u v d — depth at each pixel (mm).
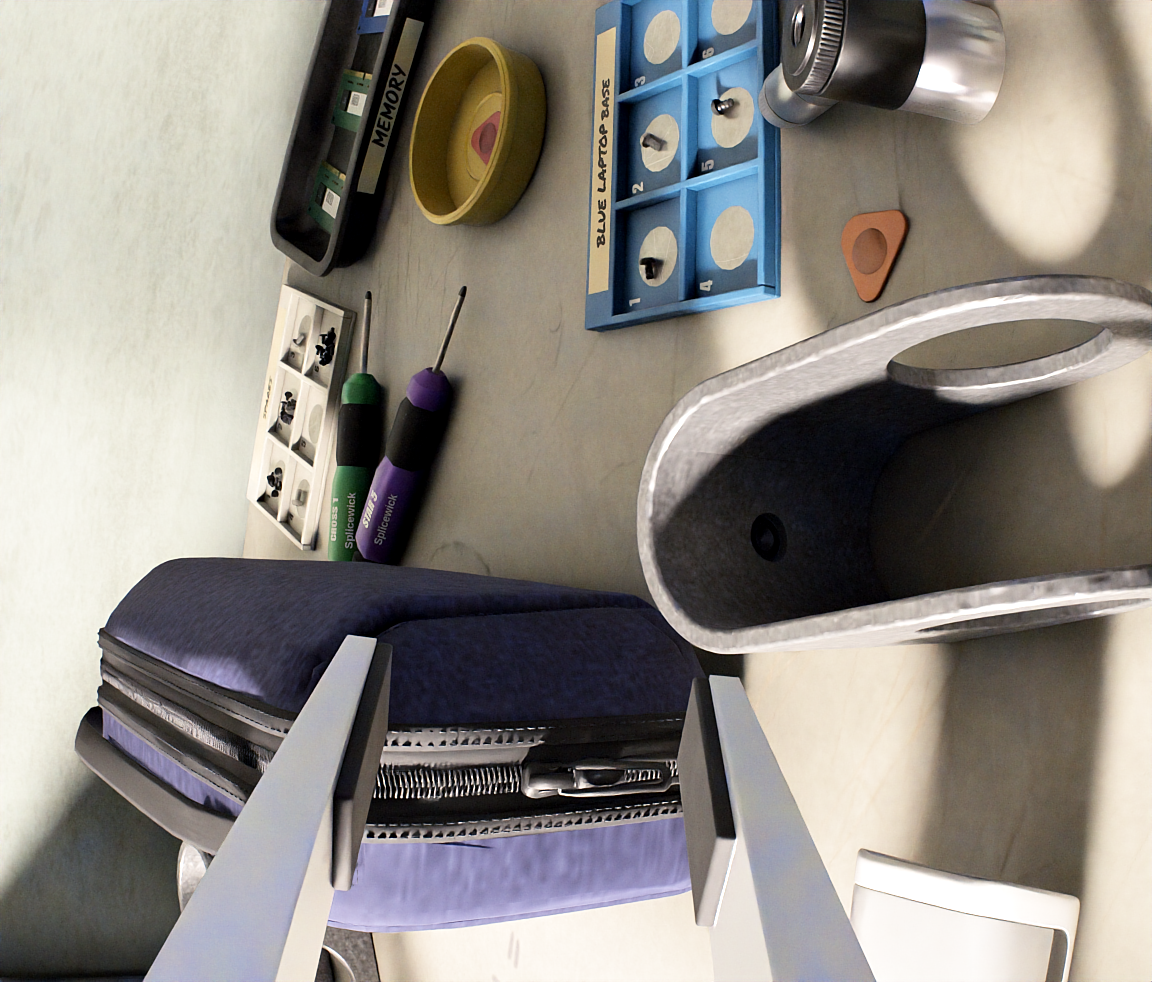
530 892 302
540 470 456
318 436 616
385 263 573
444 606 316
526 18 486
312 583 340
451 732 288
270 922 98
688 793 144
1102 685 263
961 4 278
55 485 645
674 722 324
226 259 673
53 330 627
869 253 328
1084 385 273
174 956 91
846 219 339
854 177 336
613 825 313
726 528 296
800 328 352
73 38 593
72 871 692
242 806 311
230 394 692
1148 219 258
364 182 570
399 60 554
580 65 451
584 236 442
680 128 397
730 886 122
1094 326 271
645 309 399
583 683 314
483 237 501
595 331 433
